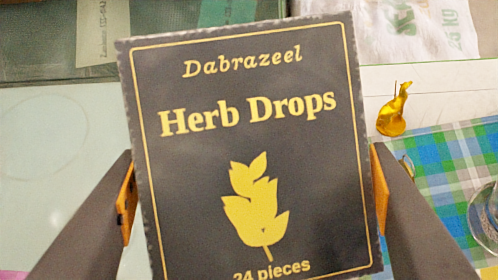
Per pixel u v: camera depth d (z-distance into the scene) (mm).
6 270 454
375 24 1188
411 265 152
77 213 165
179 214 180
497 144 516
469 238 469
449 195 489
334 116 189
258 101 183
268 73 184
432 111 538
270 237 187
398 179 185
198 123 180
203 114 180
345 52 189
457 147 513
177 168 179
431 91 550
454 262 150
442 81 556
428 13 1240
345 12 188
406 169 462
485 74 561
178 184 180
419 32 1198
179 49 177
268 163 185
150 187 178
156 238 180
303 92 186
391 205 176
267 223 187
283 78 185
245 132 183
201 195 181
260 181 185
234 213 184
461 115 536
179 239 181
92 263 149
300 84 186
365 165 193
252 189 185
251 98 183
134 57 175
